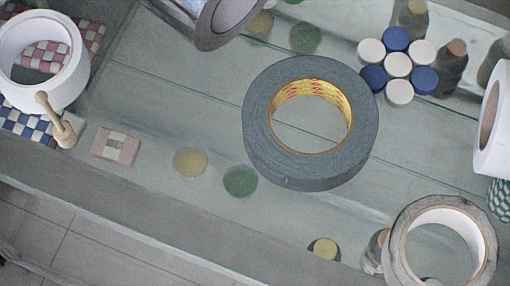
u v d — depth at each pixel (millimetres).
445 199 710
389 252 693
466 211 705
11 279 1750
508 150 684
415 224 737
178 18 747
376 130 749
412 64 813
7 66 809
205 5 723
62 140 769
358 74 771
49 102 781
